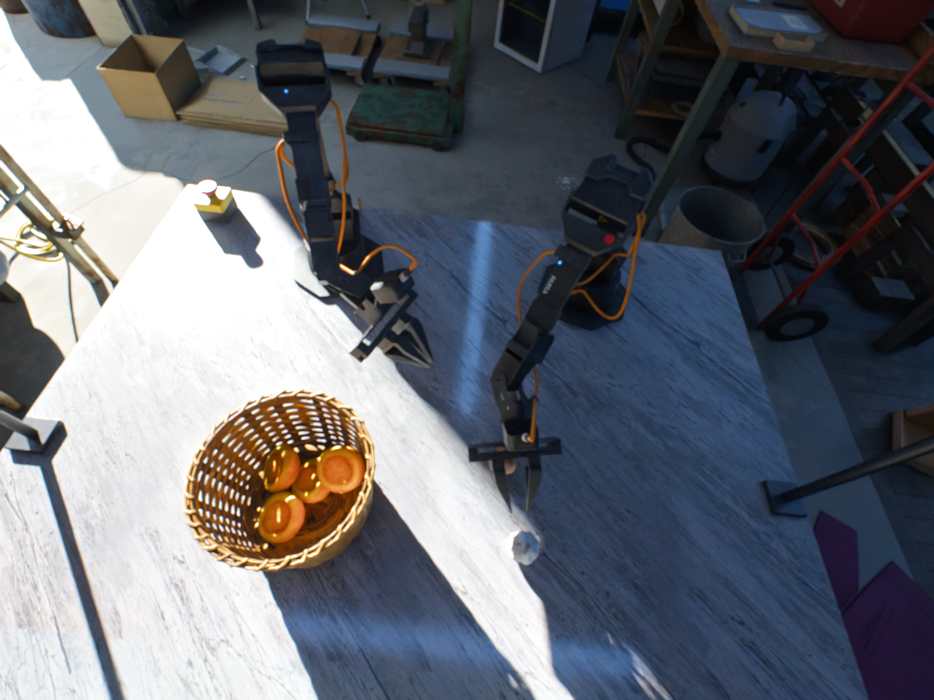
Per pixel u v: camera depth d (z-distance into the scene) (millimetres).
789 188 2552
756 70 2874
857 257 2072
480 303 986
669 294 1047
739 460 827
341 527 555
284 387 835
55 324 1676
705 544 738
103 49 2797
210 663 600
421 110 2515
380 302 613
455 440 804
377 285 604
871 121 1488
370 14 3387
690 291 1058
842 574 1395
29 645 596
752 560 730
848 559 1422
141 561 660
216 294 942
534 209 2269
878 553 1448
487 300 992
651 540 735
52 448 740
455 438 806
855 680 649
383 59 2726
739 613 685
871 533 1482
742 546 741
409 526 717
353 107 2476
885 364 1889
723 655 653
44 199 1465
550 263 1072
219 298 937
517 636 645
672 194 2432
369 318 672
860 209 2296
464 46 2178
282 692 590
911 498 1562
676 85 2577
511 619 657
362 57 2718
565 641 647
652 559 718
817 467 1600
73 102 2462
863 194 2274
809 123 2644
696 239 1607
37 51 2723
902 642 1305
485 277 1030
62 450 739
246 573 662
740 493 791
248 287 959
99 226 1968
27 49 2726
